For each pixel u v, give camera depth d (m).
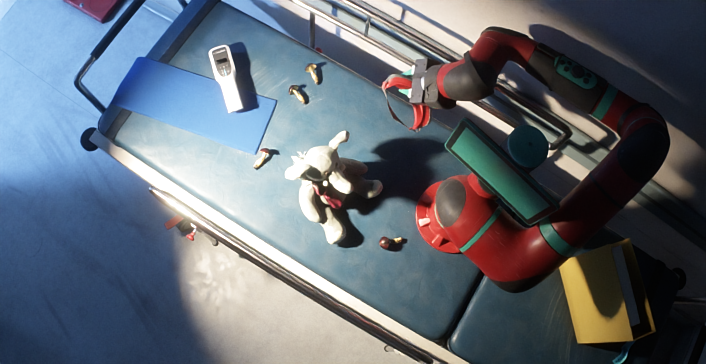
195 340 2.166
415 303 1.520
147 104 1.584
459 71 1.202
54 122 2.332
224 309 2.211
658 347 2.344
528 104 1.418
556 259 1.154
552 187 1.983
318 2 1.695
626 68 1.226
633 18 1.075
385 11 1.592
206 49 1.651
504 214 1.220
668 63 1.121
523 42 1.211
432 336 1.507
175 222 2.110
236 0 2.013
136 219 2.264
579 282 1.470
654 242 1.877
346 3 1.449
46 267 2.164
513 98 1.424
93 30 2.469
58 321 2.112
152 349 2.135
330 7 1.686
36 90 2.361
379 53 1.830
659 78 1.181
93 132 1.640
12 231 2.182
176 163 1.553
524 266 1.178
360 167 1.533
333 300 1.584
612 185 1.056
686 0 0.937
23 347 2.059
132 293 2.184
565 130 1.414
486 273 1.235
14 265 2.146
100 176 2.293
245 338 2.191
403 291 1.525
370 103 1.656
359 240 1.549
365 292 1.515
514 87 1.578
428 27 1.551
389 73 1.915
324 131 1.619
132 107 1.575
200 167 1.557
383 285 1.524
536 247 1.165
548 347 1.522
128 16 1.517
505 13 1.315
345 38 1.859
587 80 1.169
